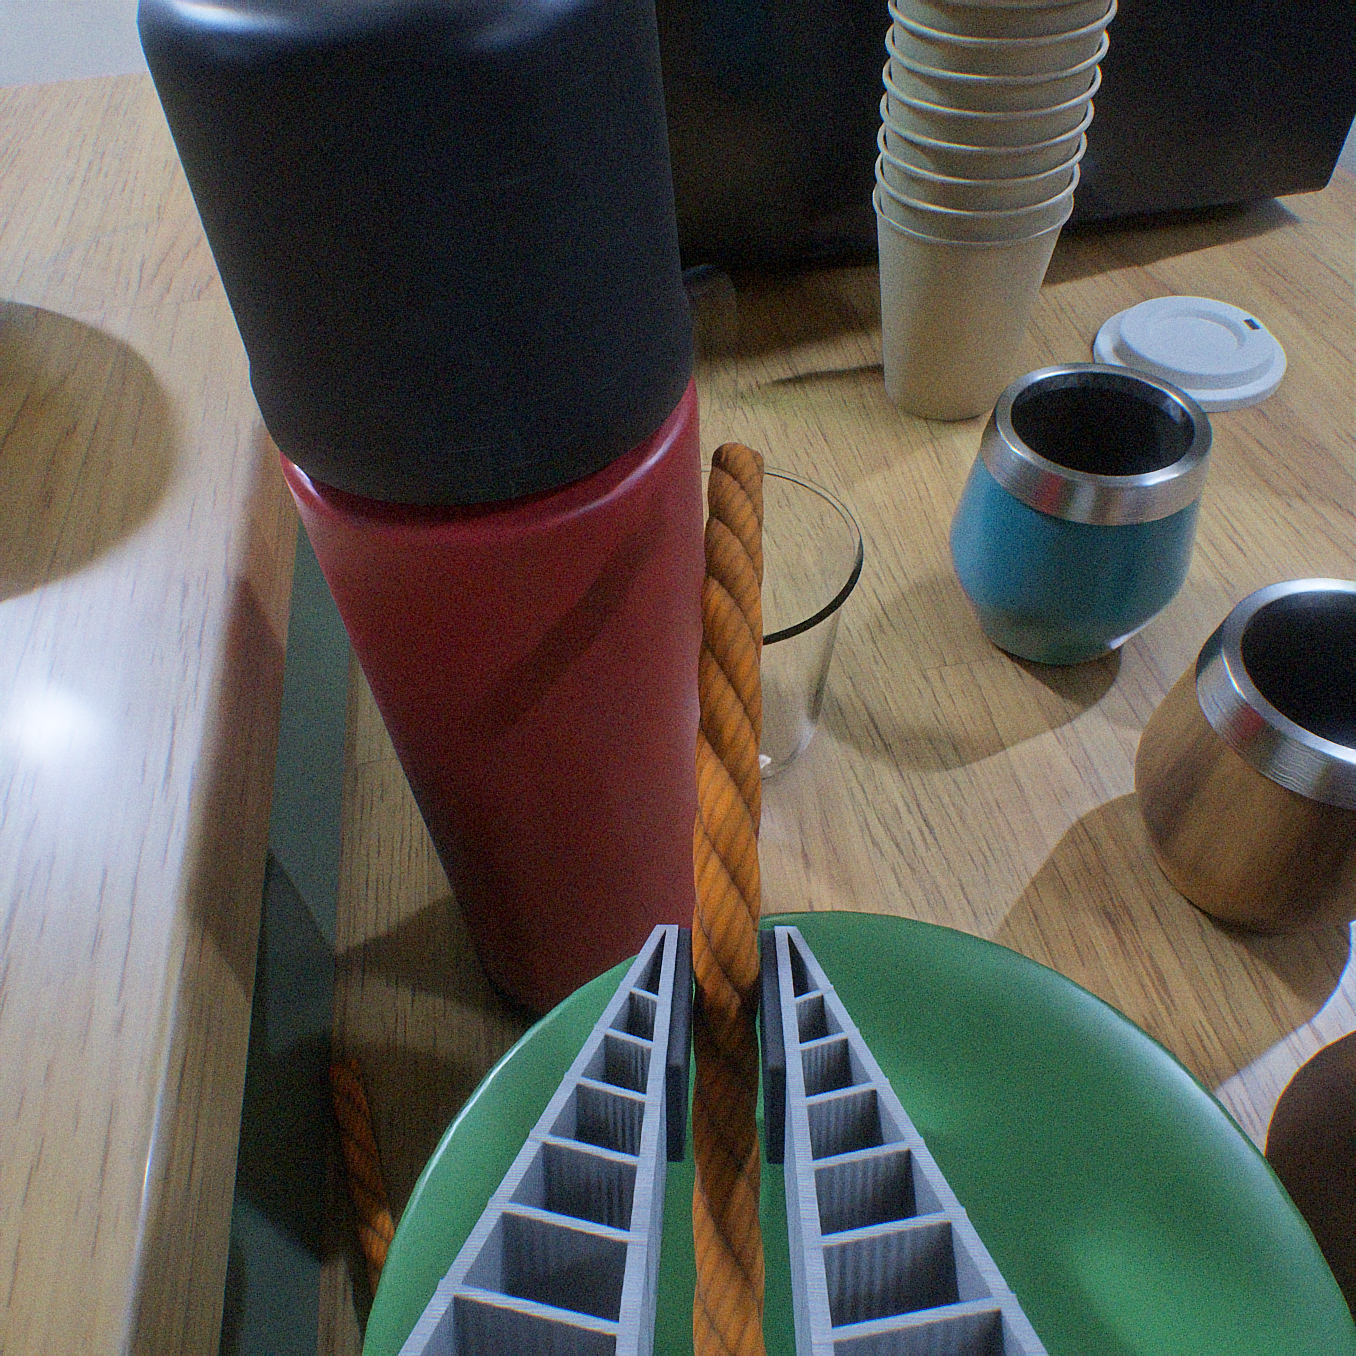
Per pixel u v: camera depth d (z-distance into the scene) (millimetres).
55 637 225
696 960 141
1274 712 275
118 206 354
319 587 396
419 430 160
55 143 389
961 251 435
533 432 164
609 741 220
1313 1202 238
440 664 198
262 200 139
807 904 346
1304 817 279
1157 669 404
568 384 161
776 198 550
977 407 504
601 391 166
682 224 552
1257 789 283
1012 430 355
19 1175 154
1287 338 540
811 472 488
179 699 212
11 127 400
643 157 153
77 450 267
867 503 472
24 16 1140
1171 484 338
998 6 368
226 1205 175
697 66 498
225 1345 219
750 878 141
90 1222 150
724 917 139
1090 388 382
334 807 368
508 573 180
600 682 207
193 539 243
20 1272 146
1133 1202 147
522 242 144
